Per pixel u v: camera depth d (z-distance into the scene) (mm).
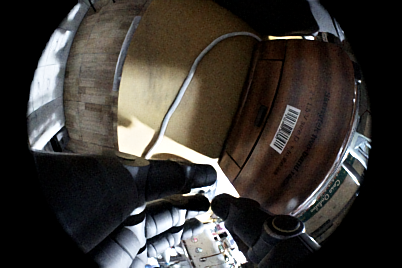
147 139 111
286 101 70
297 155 56
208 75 104
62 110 510
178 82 98
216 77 108
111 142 1046
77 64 484
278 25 56
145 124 104
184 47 84
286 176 61
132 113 94
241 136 119
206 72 102
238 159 118
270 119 85
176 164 60
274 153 77
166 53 81
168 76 92
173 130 118
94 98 770
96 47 535
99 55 602
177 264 539
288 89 67
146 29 63
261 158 89
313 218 895
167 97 100
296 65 56
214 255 192
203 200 75
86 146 901
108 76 756
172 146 126
